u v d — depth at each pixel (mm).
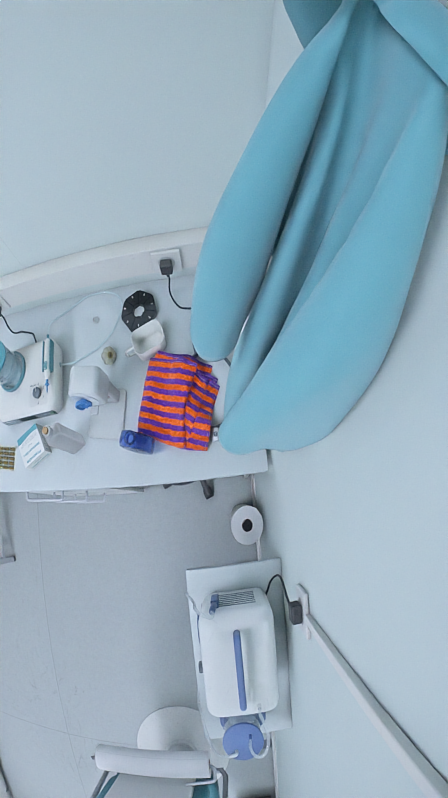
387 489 252
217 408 944
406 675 196
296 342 212
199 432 892
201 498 1701
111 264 856
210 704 633
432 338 176
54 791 1199
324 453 434
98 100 468
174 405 896
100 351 984
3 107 398
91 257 833
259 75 475
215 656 660
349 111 154
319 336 191
